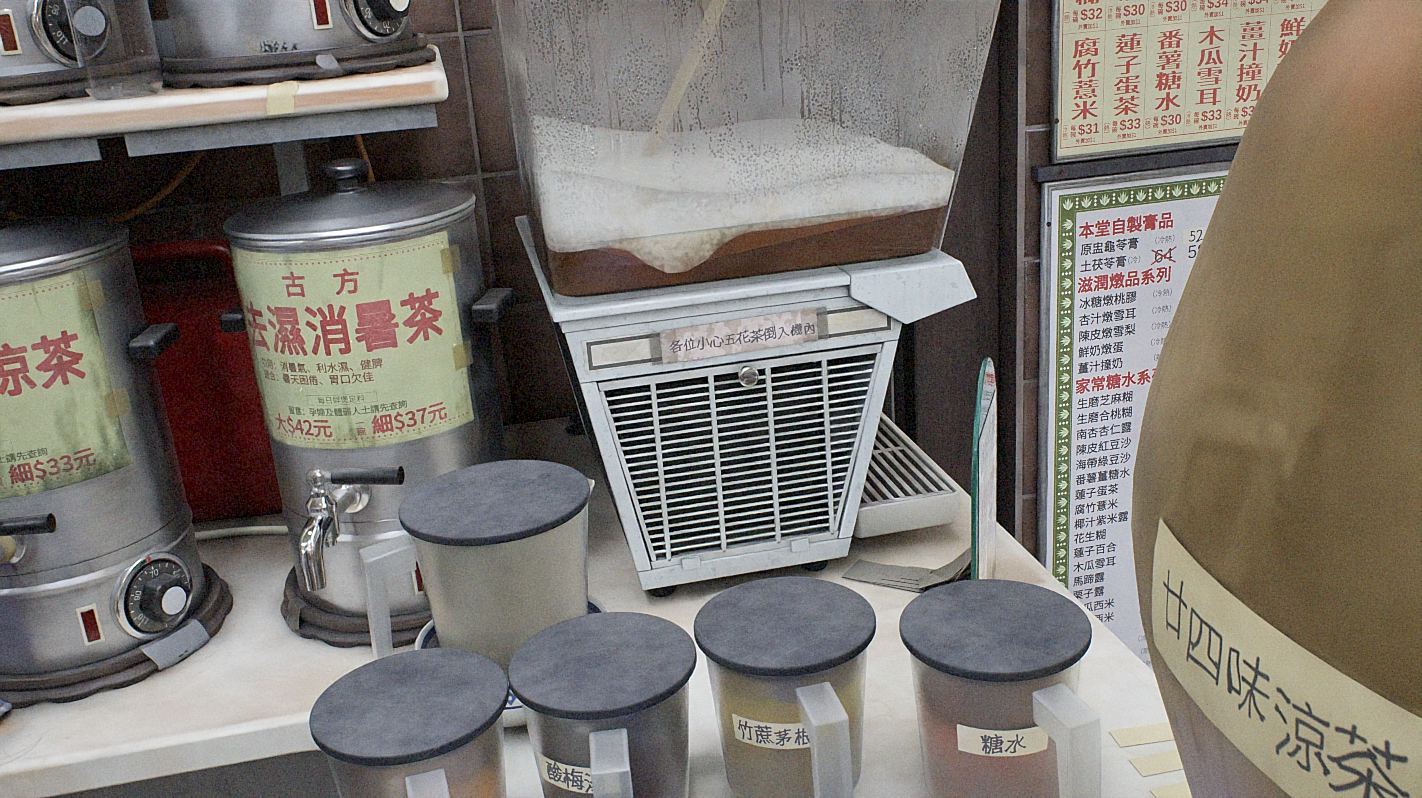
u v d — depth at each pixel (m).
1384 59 0.226
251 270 0.991
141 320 1.044
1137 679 0.936
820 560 1.109
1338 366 0.219
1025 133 1.490
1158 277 1.576
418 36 1.095
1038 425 1.606
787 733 0.788
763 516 1.120
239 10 1.006
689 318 1.015
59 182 1.361
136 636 1.039
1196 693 0.257
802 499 1.123
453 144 1.434
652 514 1.097
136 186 1.378
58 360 0.962
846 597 0.837
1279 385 0.233
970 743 0.772
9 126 0.954
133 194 1.380
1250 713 0.236
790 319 1.032
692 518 1.107
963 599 0.822
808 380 1.056
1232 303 0.256
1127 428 1.634
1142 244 1.557
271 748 0.971
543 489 0.923
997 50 1.496
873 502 1.132
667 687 0.753
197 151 1.355
